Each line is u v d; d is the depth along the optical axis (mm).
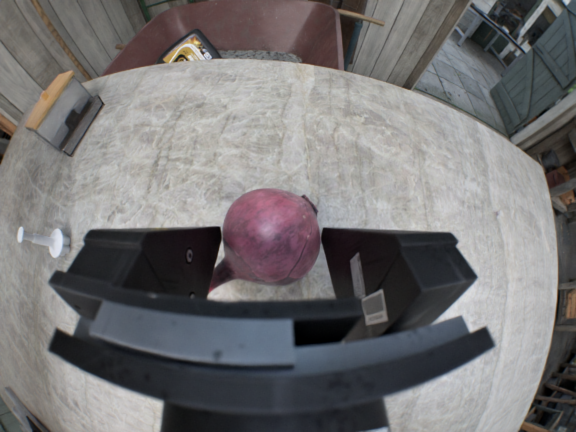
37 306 139
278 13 577
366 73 1229
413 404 149
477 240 201
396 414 146
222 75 235
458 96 1391
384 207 202
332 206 198
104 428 108
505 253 200
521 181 238
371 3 706
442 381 156
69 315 147
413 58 987
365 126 225
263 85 232
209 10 554
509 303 181
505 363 157
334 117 225
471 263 193
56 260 161
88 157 197
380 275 64
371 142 220
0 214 157
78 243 170
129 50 459
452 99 1362
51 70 352
